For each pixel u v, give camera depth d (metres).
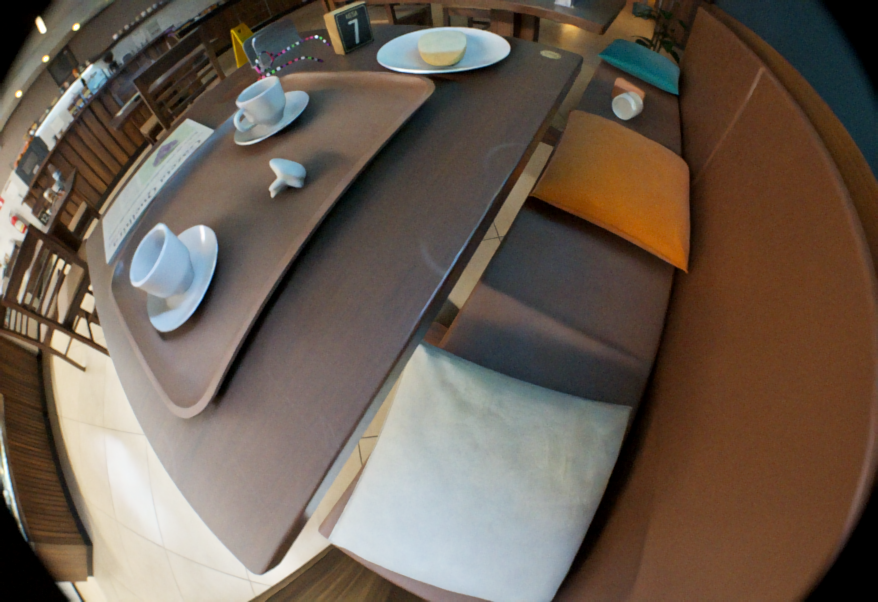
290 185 0.261
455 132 0.289
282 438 0.181
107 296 0.260
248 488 0.165
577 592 0.232
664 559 0.158
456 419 0.358
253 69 0.485
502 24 0.828
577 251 0.549
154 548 0.595
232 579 0.600
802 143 0.141
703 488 0.180
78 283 0.729
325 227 0.251
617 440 0.338
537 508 0.297
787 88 0.179
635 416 0.417
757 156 0.265
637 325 0.478
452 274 0.227
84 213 1.039
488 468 0.323
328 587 0.424
